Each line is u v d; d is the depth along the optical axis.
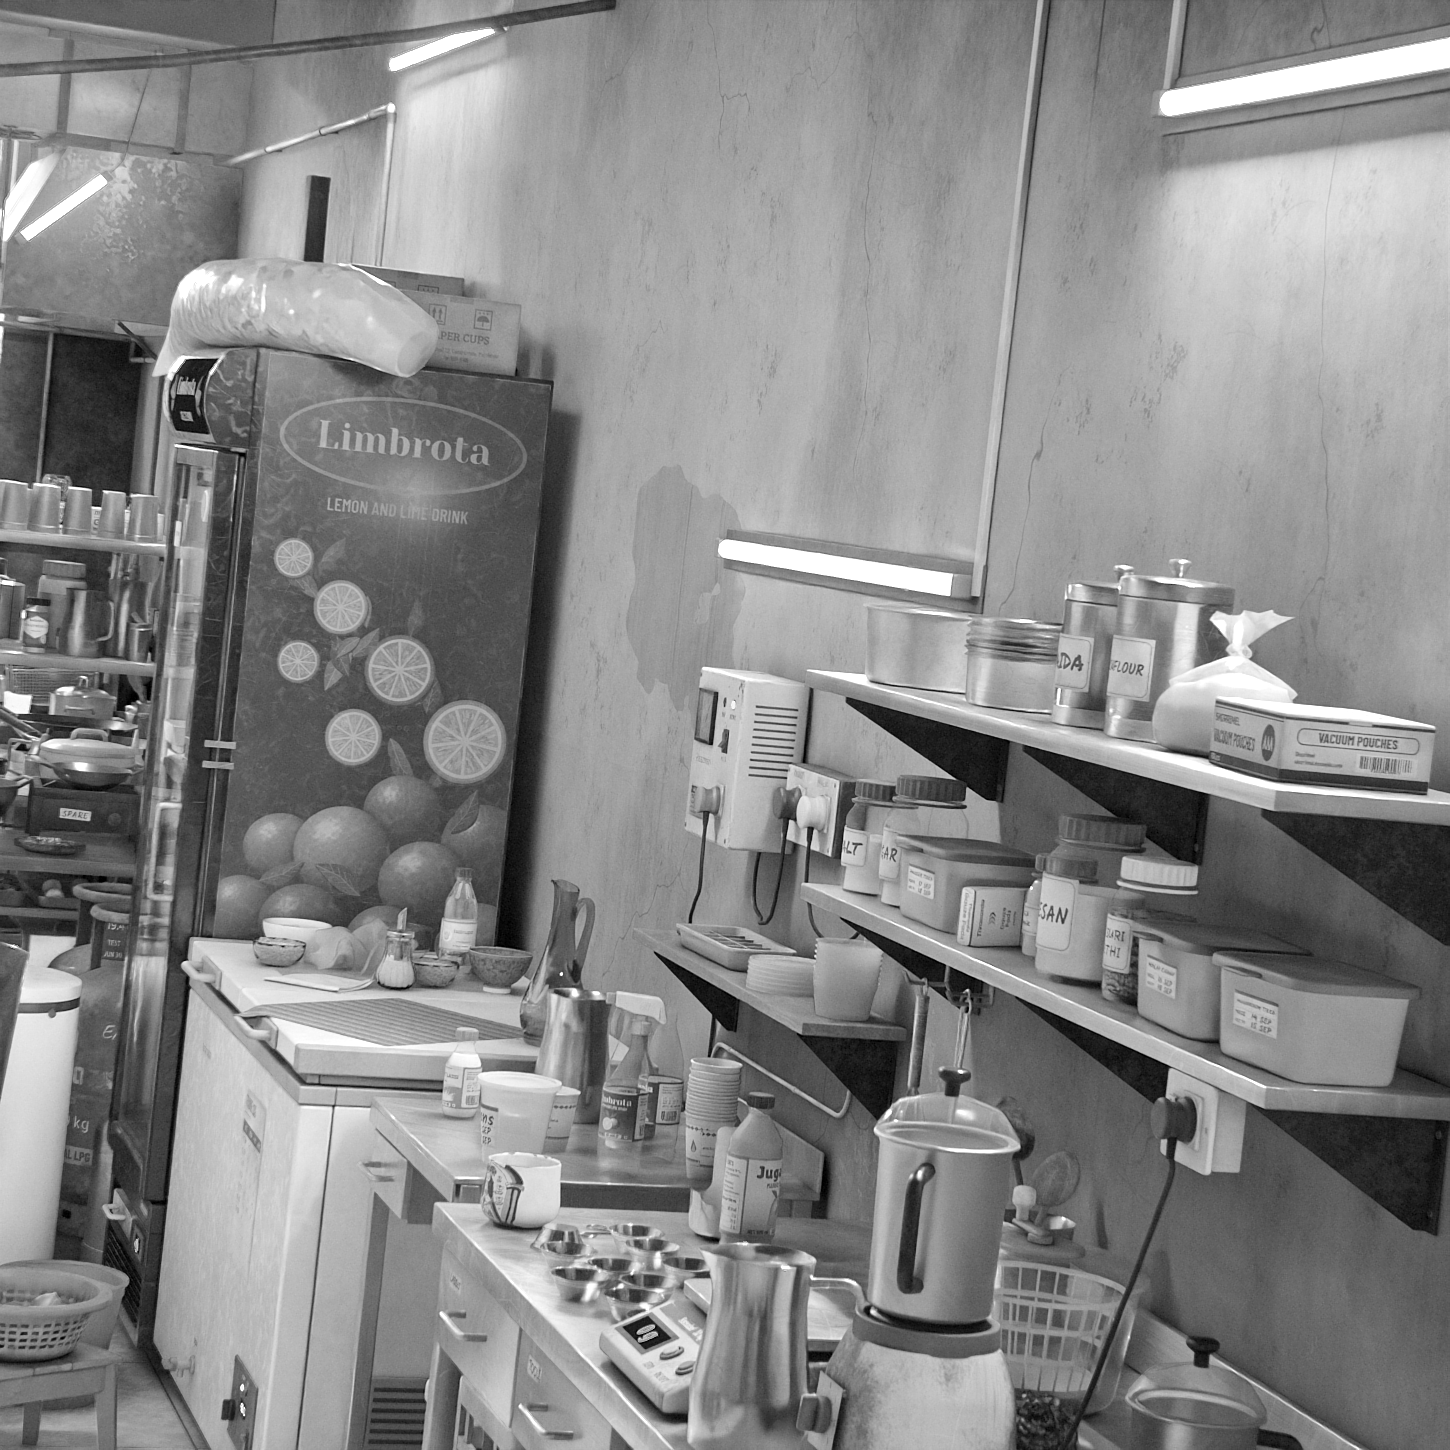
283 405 7.100
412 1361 6.073
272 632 7.132
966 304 5.278
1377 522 3.995
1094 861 4.375
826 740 5.714
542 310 7.737
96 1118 8.312
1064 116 4.977
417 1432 6.081
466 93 8.627
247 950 7.025
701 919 6.273
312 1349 6.023
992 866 4.994
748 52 6.437
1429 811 3.623
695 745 5.986
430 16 9.094
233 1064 6.595
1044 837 4.825
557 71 7.780
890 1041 5.297
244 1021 6.262
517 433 7.235
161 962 7.678
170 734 7.628
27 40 11.489
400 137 9.337
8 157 11.547
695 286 6.636
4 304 11.537
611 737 6.929
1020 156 5.091
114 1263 7.631
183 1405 7.032
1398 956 3.866
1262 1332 4.100
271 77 11.329
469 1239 4.710
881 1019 5.285
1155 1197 4.399
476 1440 5.480
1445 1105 3.656
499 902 7.310
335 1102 5.998
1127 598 4.133
